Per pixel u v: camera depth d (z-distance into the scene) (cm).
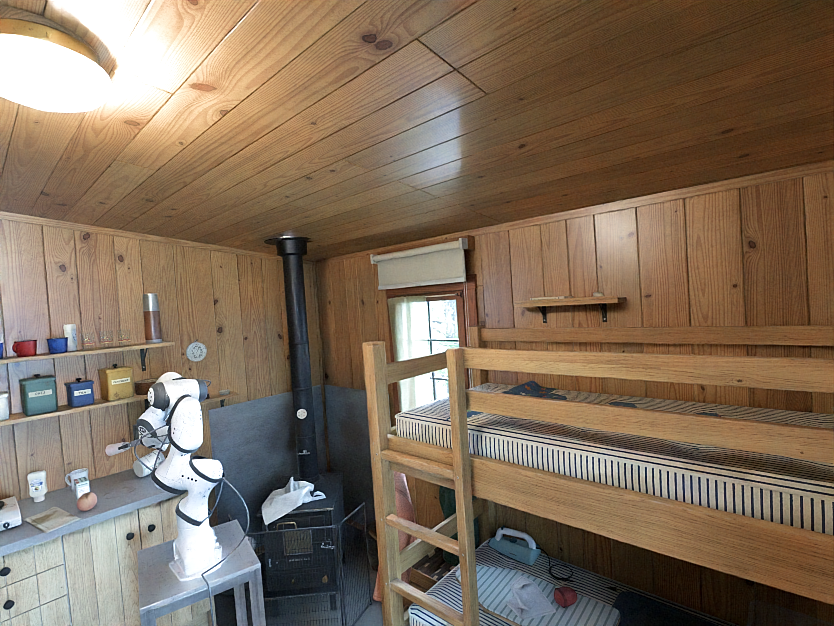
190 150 139.6
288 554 239.9
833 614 149.0
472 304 244.3
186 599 144.0
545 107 112.1
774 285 154.9
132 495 209.6
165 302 265.2
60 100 87.5
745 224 159.5
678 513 106.0
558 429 144.8
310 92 105.9
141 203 196.7
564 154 141.1
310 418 274.5
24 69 79.2
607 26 82.2
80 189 177.4
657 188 172.3
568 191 177.1
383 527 175.3
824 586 87.9
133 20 81.1
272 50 90.1
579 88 103.2
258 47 89.1
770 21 79.9
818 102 107.3
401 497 202.5
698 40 85.6
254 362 308.0
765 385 92.8
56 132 126.7
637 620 167.1
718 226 165.2
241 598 190.4
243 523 294.3
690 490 108.1
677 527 106.3
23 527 182.0
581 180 164.5
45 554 179.6
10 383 210.6
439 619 176.3
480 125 122.1
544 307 216.0
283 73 98.1
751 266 159.1
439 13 79.4
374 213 211.5
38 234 220.4
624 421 113.5
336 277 331.2
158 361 261.2
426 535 159.3
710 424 100.2
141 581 150.7
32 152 140.8
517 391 197.9
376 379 173.5
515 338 223.9
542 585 183.6
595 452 125.3
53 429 222.5
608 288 194.9
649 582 190.8
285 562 240.2
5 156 144.3
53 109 90.9
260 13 79.5
